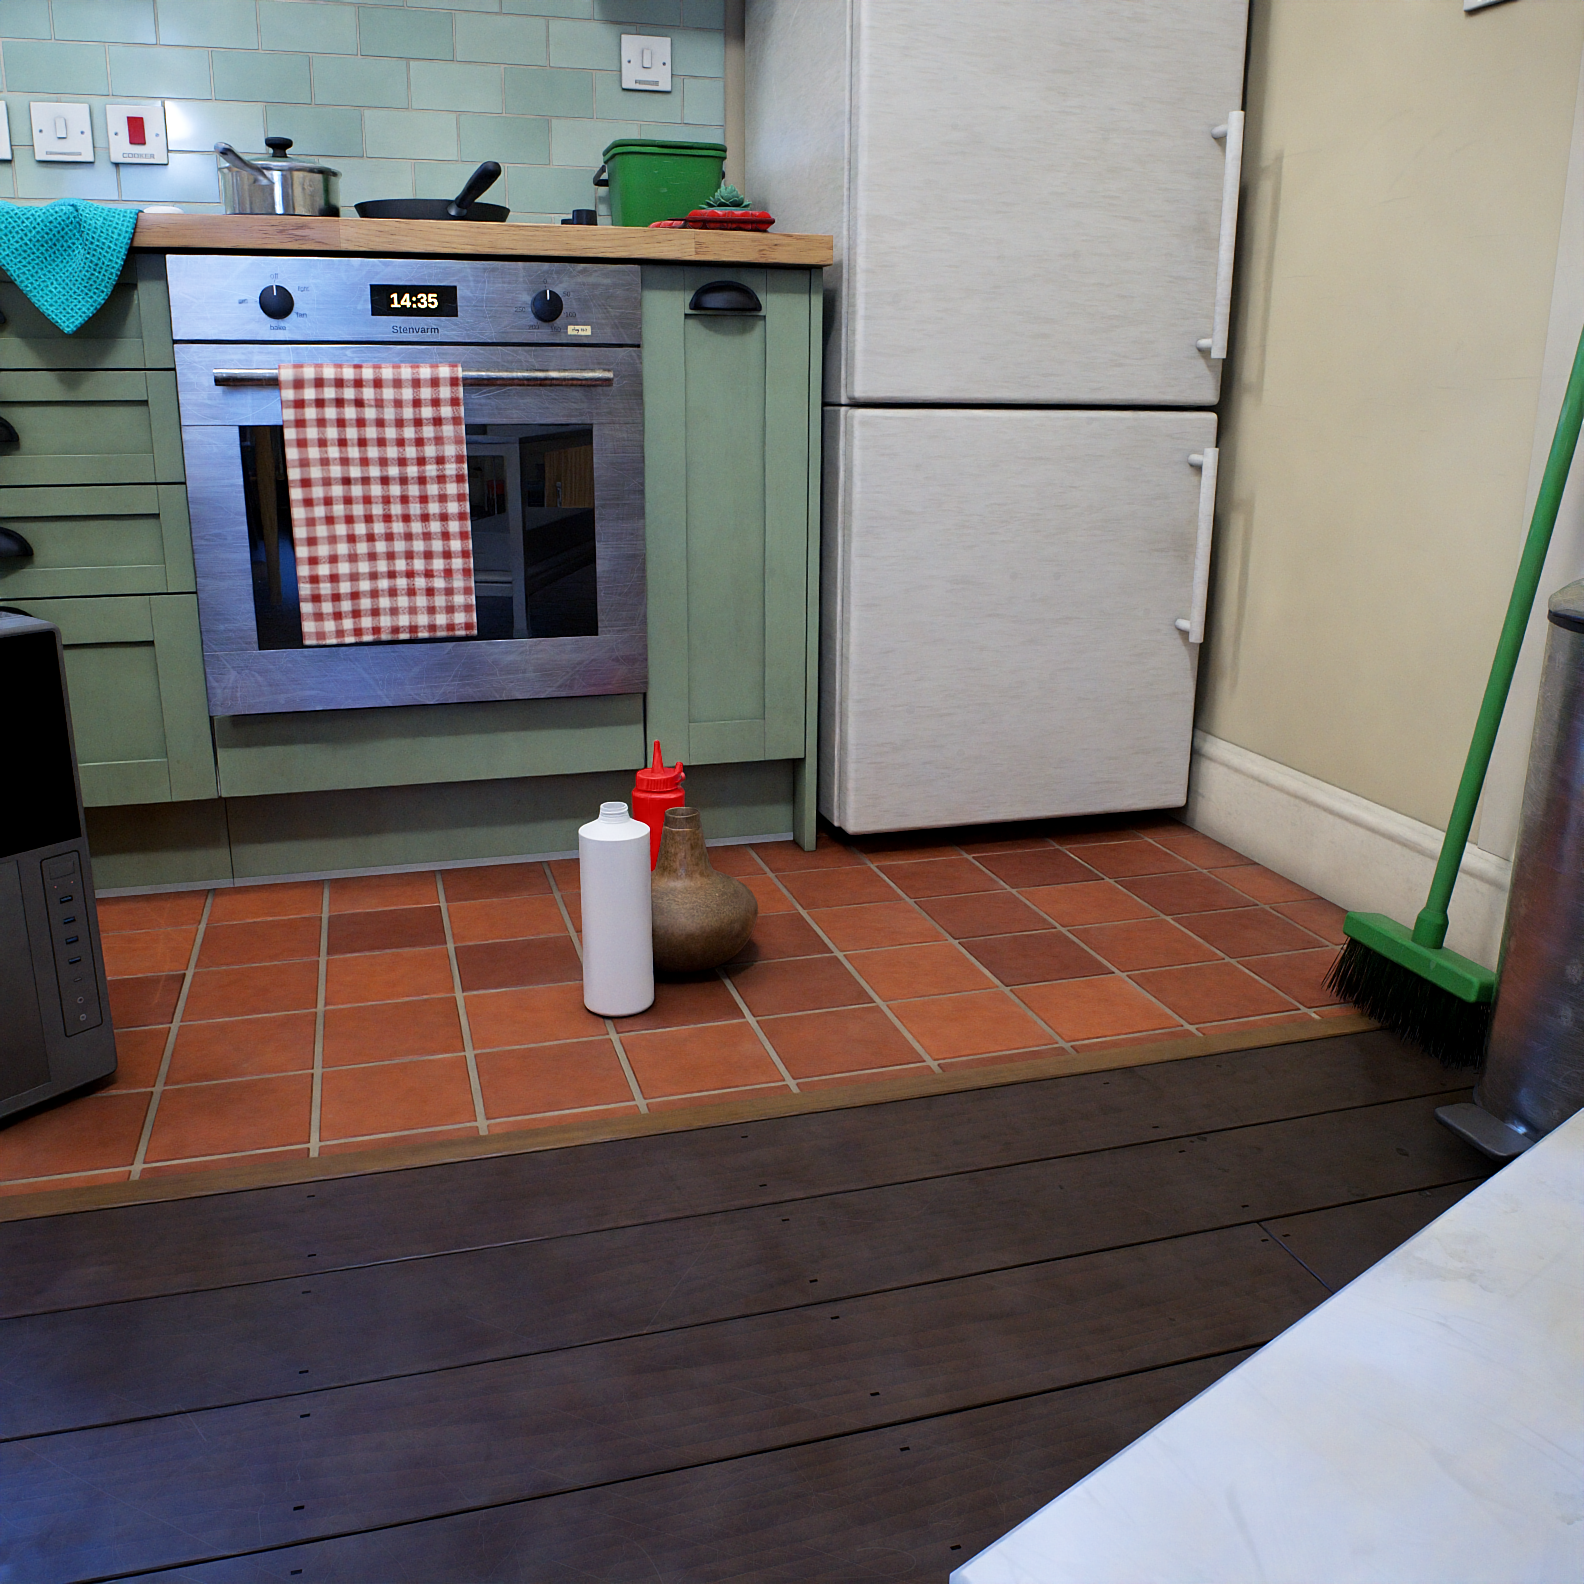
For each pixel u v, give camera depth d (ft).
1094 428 6.918
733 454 6.685
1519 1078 4.324
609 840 5.165
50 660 4.360
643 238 6.161
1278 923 6.371
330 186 6.911
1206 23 6.545
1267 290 6.853
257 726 6.353
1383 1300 0.654
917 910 6.514
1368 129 6.076
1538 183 5.218
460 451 5.959
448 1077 4.888
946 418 6.686
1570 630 4.029
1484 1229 0.710
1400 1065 5.024
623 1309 3.662
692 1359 3.473
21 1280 3.730
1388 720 6.256
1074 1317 3.642
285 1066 4.948
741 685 6.997
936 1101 4.757
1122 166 6.610
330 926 6.234
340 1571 2.821
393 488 5.928
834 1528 2.952
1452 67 5.577
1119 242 6.705
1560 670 4.090
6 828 4.326
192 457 5.861
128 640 6.101
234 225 5.684
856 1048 5.135
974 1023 5.344
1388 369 6.084
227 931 6.161
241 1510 2.970
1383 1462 0.553
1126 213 6.677
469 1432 3.214
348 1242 3.932
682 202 7.411
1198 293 6.891
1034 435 6.837
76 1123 4.537
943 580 6.897
